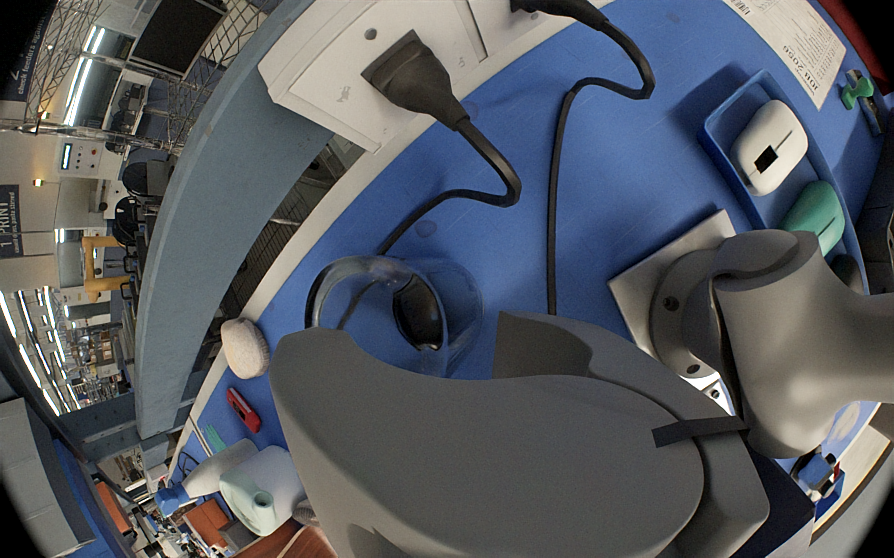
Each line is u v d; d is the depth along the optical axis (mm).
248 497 245
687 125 169
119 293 2068
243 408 362
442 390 51
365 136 155
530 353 104
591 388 51
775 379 66
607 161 199
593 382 54
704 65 148
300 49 88
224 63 1430
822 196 95
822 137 96
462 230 244
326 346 72
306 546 296
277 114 137
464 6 100
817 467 92
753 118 131
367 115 138
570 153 209
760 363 75
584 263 214
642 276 191
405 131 254
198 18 296
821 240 101
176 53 328
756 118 124
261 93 116
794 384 56
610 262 208
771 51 102
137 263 561
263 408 364
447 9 96
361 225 275
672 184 183
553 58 200
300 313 312
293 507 295
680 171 178
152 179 578
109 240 1112
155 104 1160
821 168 99
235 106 110
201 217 154
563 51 196
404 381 54
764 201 146
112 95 762
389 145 260
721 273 99
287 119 145
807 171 115
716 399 170
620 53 178
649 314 190
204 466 290
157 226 140
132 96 915
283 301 321
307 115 114
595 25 86
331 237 288
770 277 67
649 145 185
